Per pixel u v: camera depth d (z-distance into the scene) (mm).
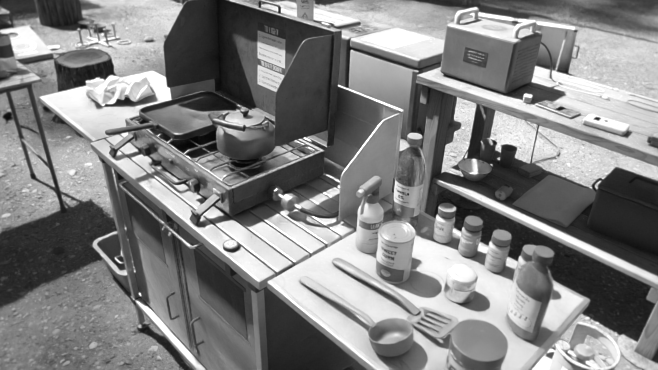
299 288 1107
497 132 3723
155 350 1964
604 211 2072
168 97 1996
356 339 991
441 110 2298
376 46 2568
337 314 1045
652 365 1950
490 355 835
